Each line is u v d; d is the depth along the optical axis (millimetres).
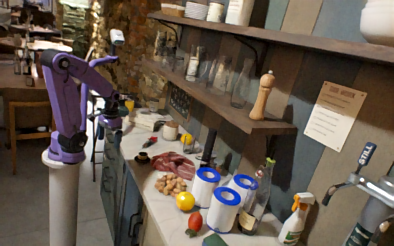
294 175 993
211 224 928
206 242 826
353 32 797
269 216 1073
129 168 1227
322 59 888
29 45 4318
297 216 899
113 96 971
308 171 939
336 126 840
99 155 2896
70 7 6595
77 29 6873
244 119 923
